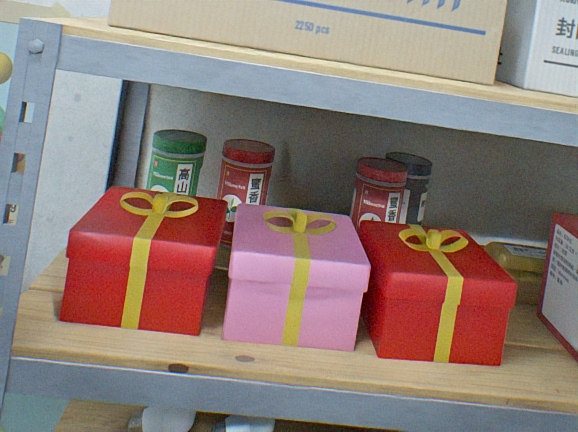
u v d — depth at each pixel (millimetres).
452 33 651
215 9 621
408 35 645
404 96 581
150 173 857
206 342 609
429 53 648
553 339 738
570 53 695
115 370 559
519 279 906
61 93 990
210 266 614
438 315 640
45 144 989
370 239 717
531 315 796
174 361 569
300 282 621
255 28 626
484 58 655
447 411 590
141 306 611
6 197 544
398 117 580
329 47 635
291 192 1030
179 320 615
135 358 565
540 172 1073
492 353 652
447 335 642
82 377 556
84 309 605
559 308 744
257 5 626
